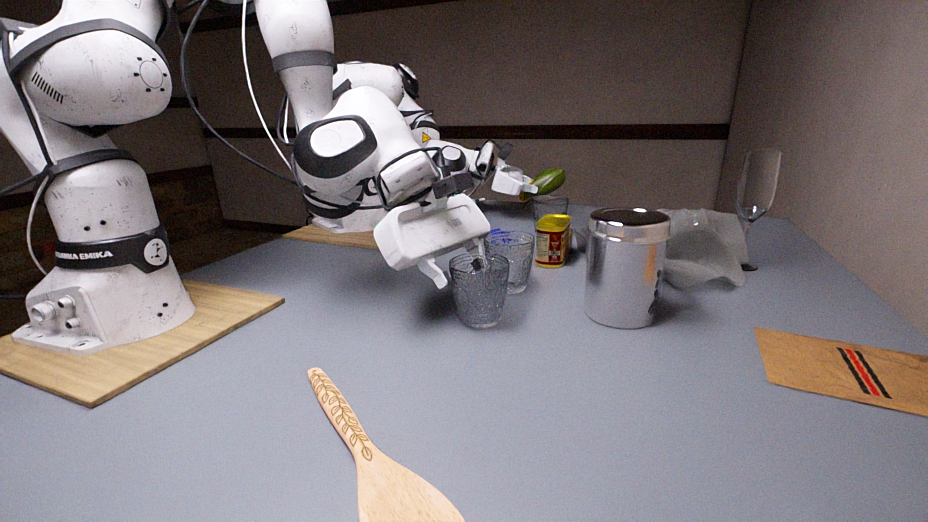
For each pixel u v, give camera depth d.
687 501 0.339
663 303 0.671
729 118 2.535
